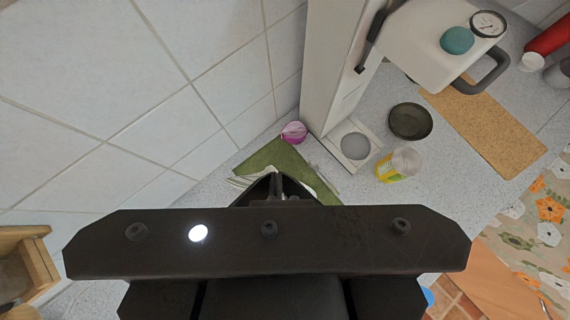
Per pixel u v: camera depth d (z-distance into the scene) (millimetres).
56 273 302
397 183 567
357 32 251
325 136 587
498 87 631
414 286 74
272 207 62
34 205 288
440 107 616
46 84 197
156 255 51
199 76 310
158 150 372
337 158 570
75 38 186
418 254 51
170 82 284
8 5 150
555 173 559
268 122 590
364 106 629
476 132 593
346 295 78
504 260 667
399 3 264
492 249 676
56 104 215
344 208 62
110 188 363
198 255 51
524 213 535
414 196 556
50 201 300
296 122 562
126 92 254
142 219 59
